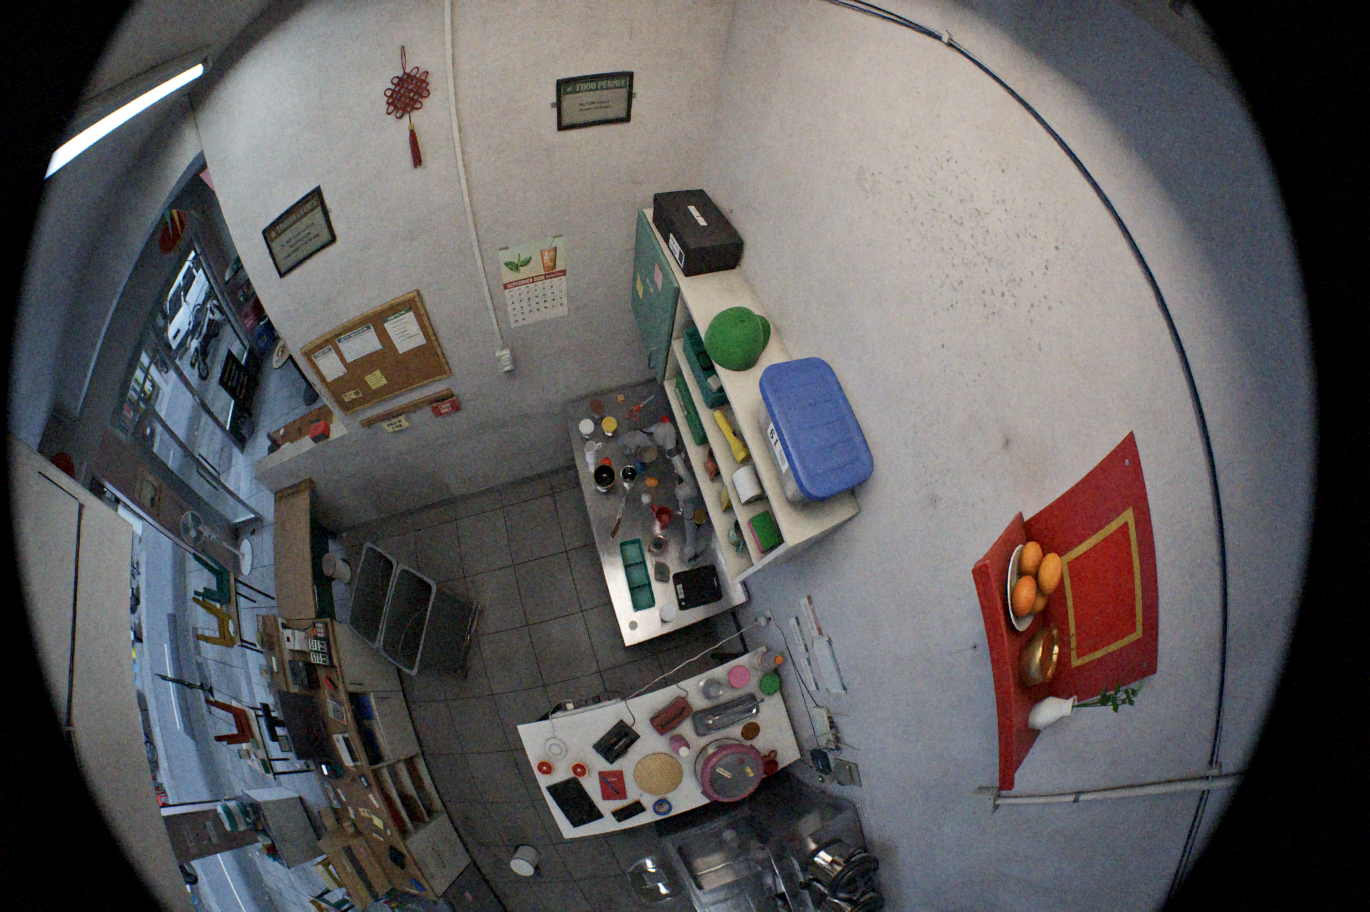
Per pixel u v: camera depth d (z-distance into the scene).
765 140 0.895
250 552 1.941
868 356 0.794
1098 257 0.169
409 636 1.732
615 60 0.826
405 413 1.743
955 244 0.475
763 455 0.955
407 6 0.348
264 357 2.964
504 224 1.200
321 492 1.878
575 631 2.446
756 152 0.955
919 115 0.417
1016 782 0.254
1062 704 0.190
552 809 1.189
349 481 1.947
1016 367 0.412
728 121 1.022
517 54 0.695
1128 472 0.164
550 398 2.149
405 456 2.023
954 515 0.608
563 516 2.782
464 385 1.786
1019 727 0.255
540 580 2.564
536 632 2.404
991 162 0.319
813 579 1.208
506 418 2.141
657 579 1.848
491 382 1.854
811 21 0.508
